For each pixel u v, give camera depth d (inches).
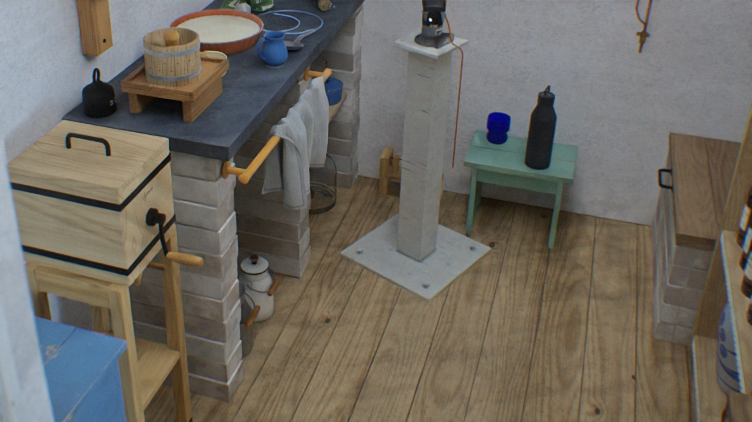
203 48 98.65
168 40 84.64
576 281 115.61
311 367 101.43
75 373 66.30
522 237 124.89
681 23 113.51
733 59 113.17
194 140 81.68
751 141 89.35
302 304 111.73
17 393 38.61
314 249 122.47
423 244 118.17
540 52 121.70
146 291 93.15
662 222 115.30
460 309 110.70
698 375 95.15
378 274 116.91
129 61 97.60
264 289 106.83
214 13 107.63
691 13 112.55
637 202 126.41
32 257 75.85
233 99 89.54
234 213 89.54
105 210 70.44
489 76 125.82
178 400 90.19
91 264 73.64
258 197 113.10
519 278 116.34
